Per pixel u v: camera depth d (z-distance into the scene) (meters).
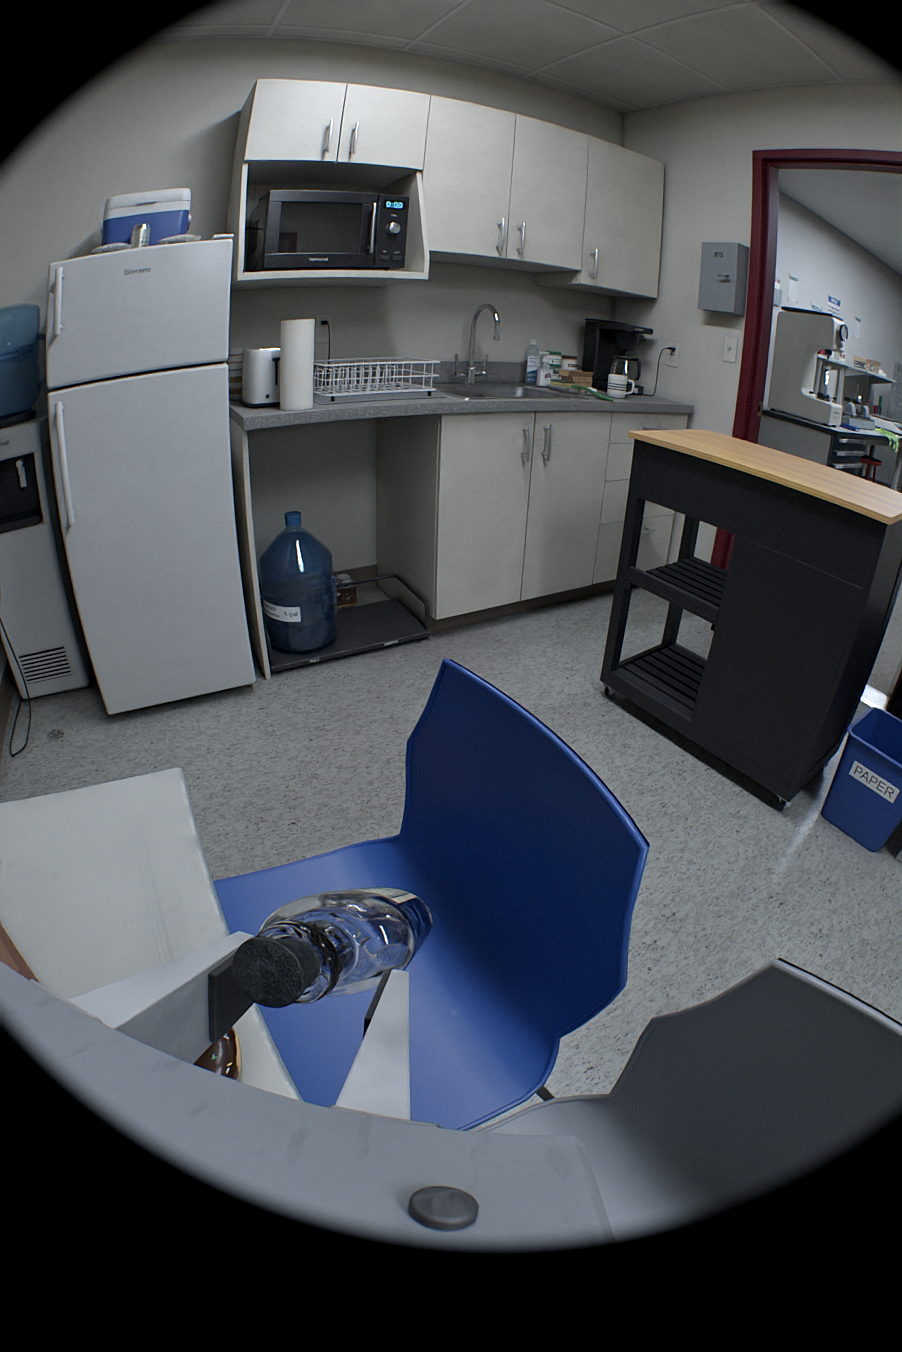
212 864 1.221
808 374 3.314
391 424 2.288
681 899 1.242
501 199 1.934
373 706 1.896
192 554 1.598
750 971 1.029
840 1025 0.281
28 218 1.237
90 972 0.302
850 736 1.355
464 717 0.667
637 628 2.502
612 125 2.314
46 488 1.461
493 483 2.145
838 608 1.252
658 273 2.466
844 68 1.188
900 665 2.000
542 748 0.577
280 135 1.411
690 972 1.045
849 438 3.268
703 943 1.116
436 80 1.811
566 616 2.565
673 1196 0.328
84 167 1.272
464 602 2.288
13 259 1.279
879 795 1.283
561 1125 0.427
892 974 0.936
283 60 1.454
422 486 2.141
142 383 1.321
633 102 2.134
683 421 2.552
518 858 0.616
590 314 2.757
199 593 1.654
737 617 1.505
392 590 2.580
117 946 0.335
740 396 2.293
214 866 1.217
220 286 1.329
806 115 1.527
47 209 1.269
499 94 1.975
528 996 0.570
